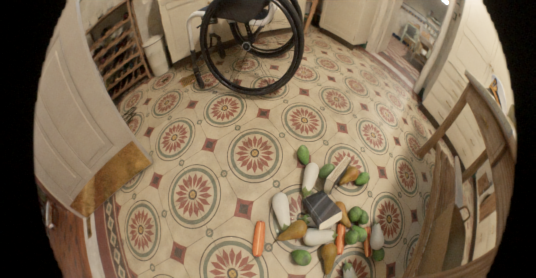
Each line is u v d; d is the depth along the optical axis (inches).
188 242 21.78
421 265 12.32
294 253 21.61
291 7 24.85
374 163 33.81
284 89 45.78
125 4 24.46
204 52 32.39
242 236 23.88
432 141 30.19
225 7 26.88
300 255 20.36
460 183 15.86
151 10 36.72
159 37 39.40
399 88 59.40
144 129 34.03
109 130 16.15
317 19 98.93
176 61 47.22
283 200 25.16
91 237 13.06
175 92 42.91
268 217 26.14
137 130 33.61
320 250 23.21
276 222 25.74
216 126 36.27
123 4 22.32
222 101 41.19
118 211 20.68
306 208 25.94
